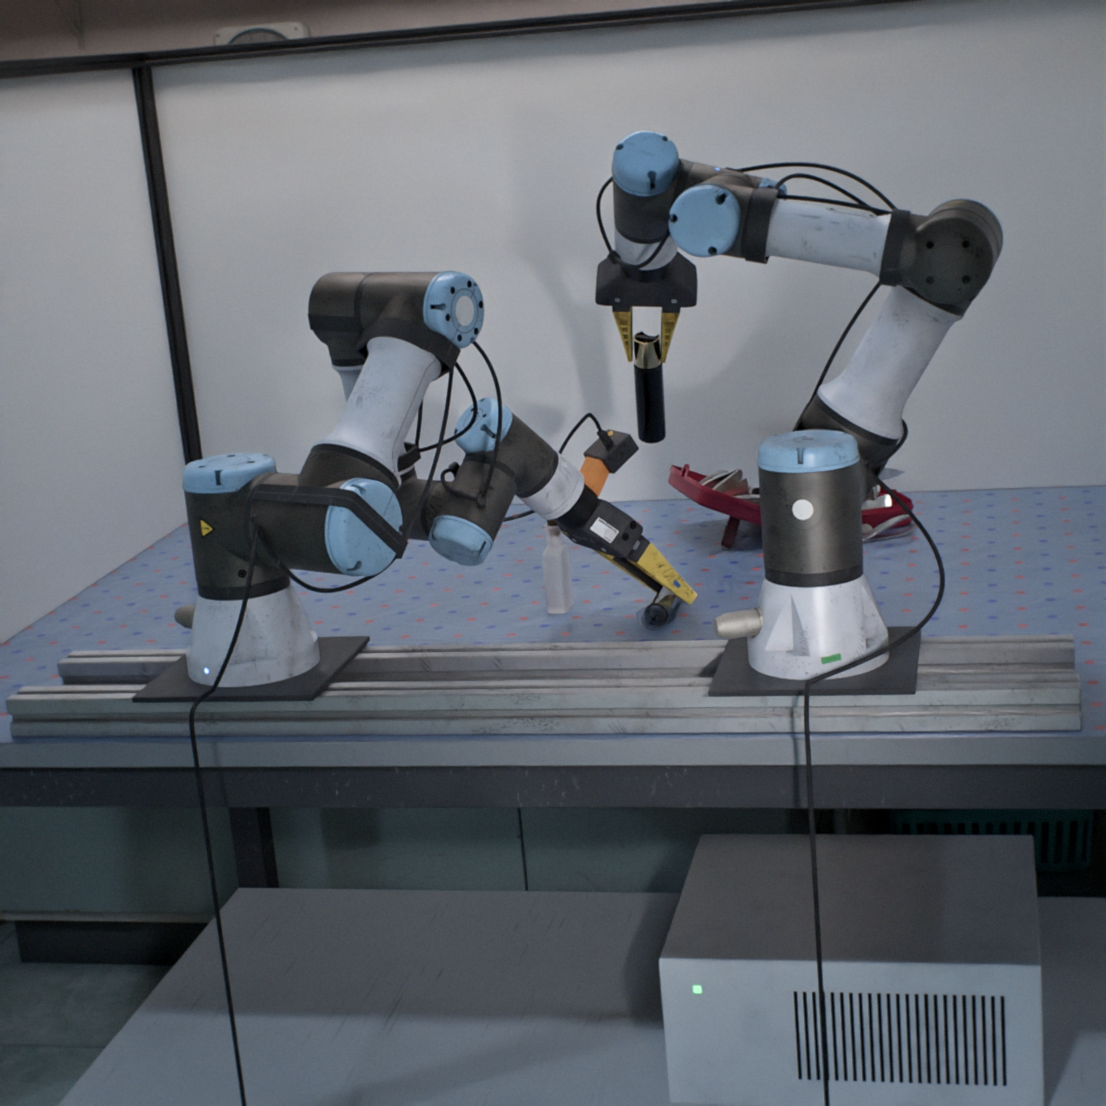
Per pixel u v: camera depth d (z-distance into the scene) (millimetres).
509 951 2609
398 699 1819
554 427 2656
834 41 2448
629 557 2073
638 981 2497
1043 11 2389
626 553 2060
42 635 2261
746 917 2244
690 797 1784
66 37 3265
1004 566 2208
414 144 2591
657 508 2610
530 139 2558
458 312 1875
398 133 2591
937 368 2531
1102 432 2510
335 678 1959
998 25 2404
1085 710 1745
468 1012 2454
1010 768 1715
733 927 2222
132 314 2604
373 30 3159
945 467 2563
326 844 2990
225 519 1832
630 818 2876
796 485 1721
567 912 2710
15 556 2276
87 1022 3016
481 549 1951
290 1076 2337
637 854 2890
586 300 2600
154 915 3110
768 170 2507
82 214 2468
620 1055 2320
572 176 2560
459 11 3123
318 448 1815
